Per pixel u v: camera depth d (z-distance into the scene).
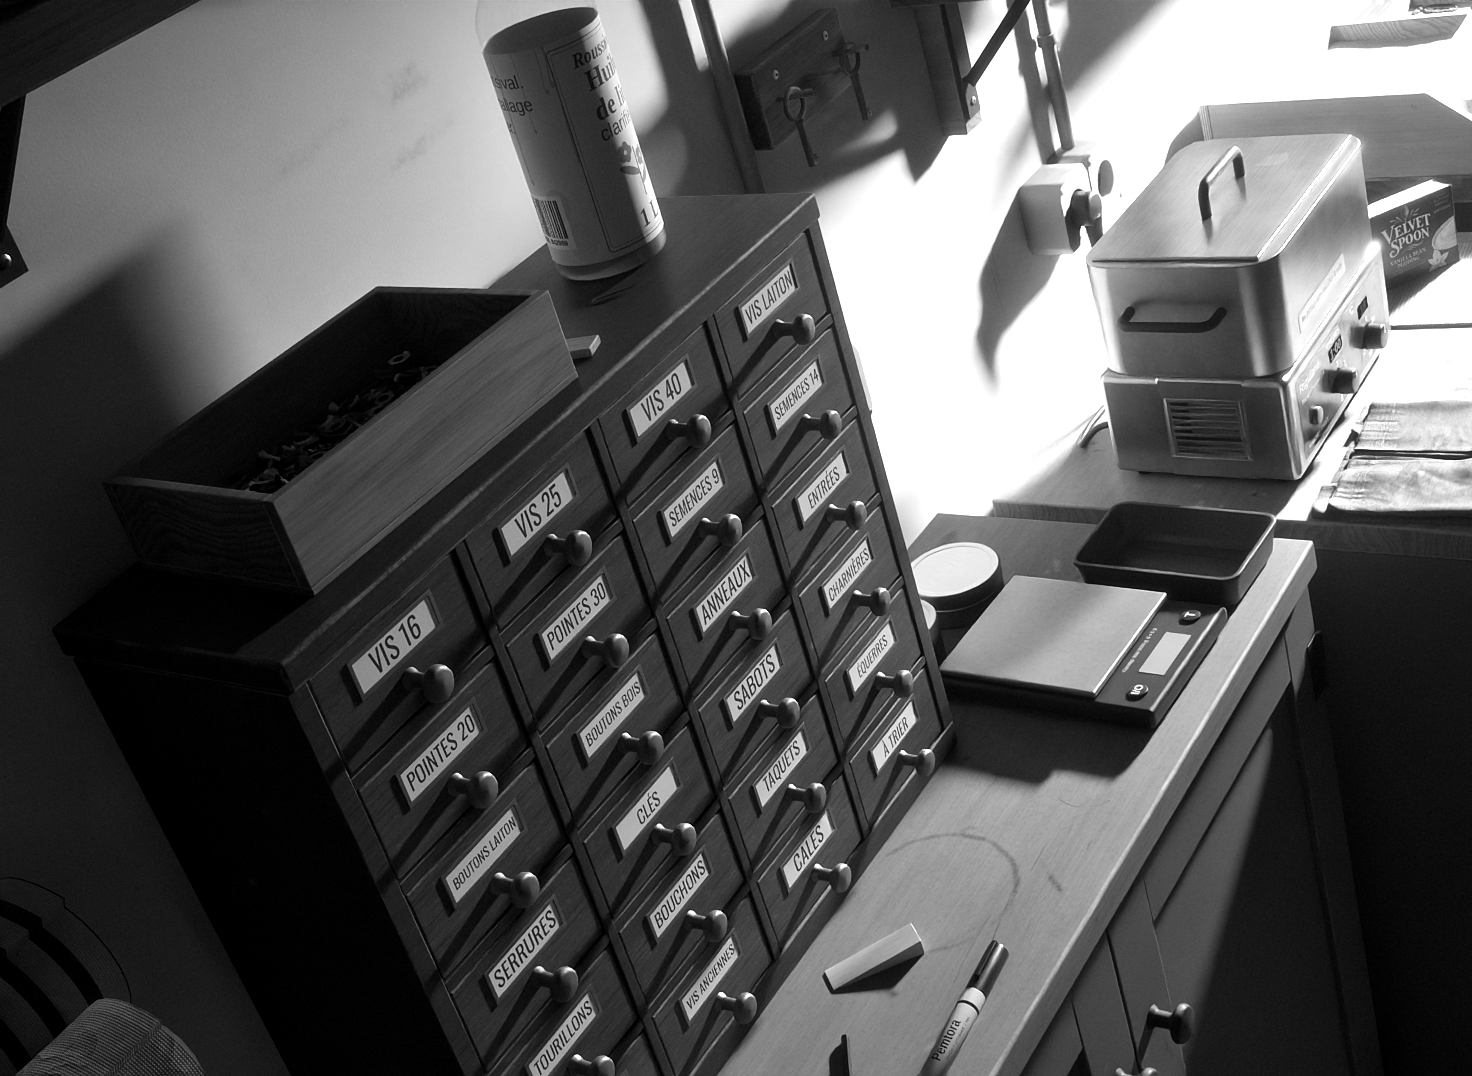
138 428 1.212
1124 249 1.893
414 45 1.375
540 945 1.222
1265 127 2.364
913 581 1.554
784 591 1.411
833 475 1.451
